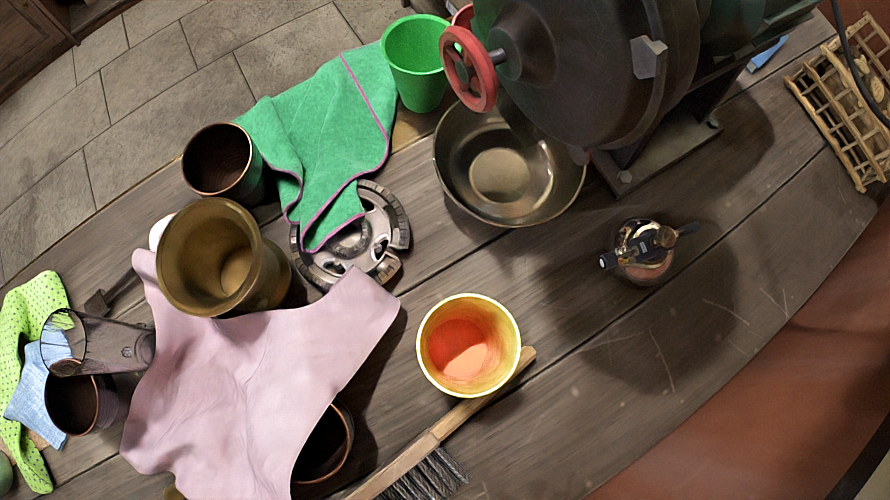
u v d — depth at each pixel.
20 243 1.341
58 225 1.361
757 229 0.485
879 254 0.399
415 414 0.430
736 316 0.457
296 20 1.578
